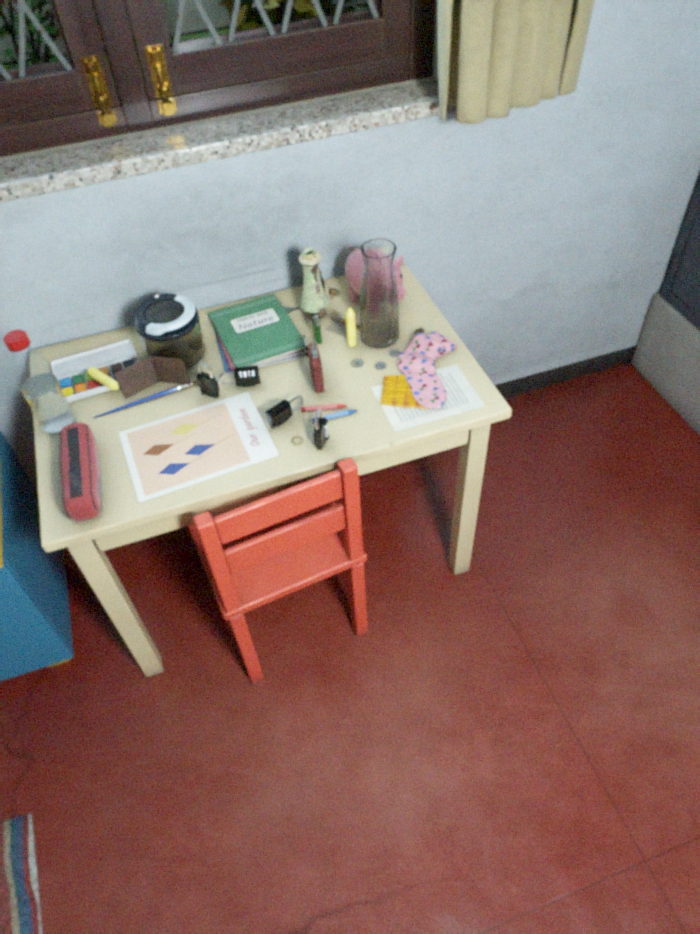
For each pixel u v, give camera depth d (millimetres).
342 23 1331
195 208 1383
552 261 1791
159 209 1361
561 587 1678
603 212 1733
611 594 1660
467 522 1559
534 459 1946
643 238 1840
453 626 1624
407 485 1906
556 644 1583
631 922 1234
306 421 1291
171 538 1824
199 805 1393
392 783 1404
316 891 1286
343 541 1416
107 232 1359
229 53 1296
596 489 1868
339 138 1380
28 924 1268
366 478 1928
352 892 1283
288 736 1474
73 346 1466
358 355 1406
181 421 1303
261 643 1617
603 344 2091
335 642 1611
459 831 1341
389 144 1423
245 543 1218
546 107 1480
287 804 1387
